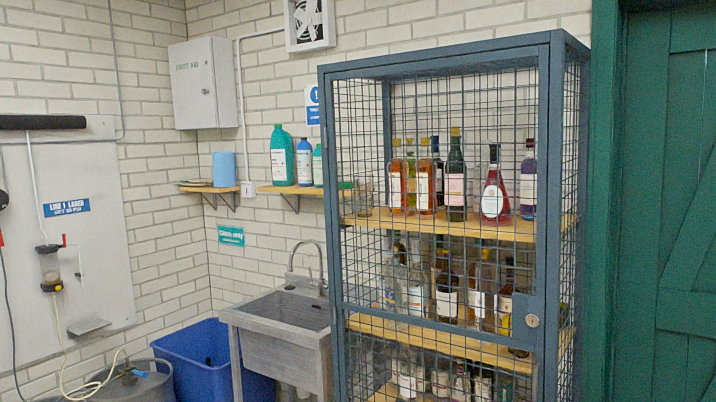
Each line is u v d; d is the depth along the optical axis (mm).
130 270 2441
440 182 1773
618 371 1804
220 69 2405
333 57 2115
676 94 1595
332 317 1725
